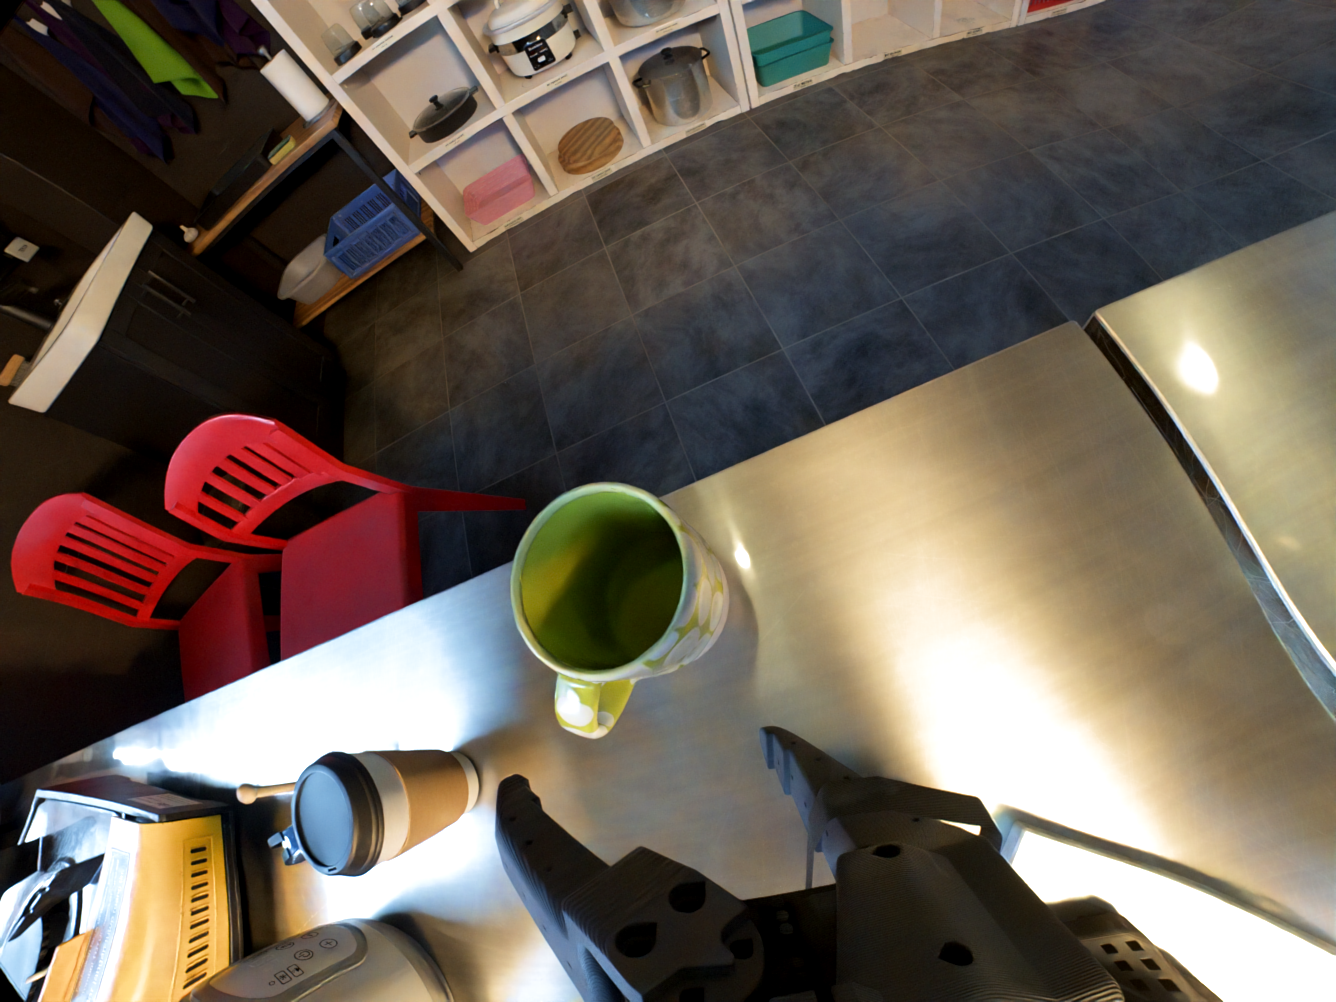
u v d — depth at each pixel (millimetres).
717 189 1494
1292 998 129
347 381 1781
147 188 1150
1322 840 148
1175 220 993
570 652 212
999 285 1101
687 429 1234
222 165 1303
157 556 879
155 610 1041
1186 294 243
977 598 237
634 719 271
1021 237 1122
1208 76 1088
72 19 823
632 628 281
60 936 267
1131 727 192
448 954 251
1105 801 185
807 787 103
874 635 248
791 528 280
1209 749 174
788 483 289
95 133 1007
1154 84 1139
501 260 1709
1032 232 1116
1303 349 208
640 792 257
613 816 256
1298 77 997
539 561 224
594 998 62
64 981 223
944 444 268
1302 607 175
